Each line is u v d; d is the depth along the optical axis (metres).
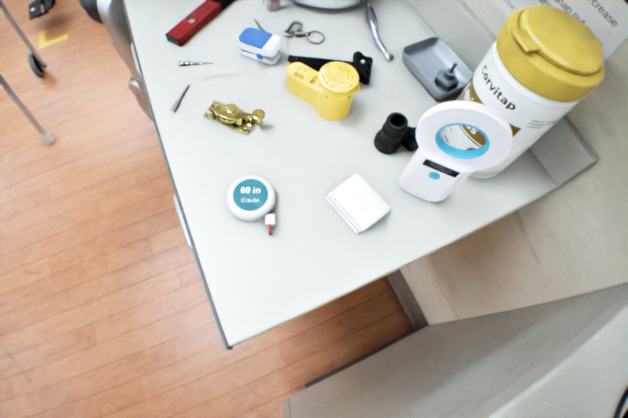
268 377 1.045
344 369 0.974
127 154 1.355
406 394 0.461
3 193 1.253
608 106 0.346
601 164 0.380
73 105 1.449
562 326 0.387
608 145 0.363
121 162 1.338
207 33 0.526
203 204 0.403
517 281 0.601
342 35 0.538
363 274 0.377
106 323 1.081
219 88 0.479
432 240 0.398
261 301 0.360
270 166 0.429
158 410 0.982
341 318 1.132
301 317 1.127
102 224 1.225
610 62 0.324
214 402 1.004
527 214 0.528
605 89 0.342
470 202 0.422
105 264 1.164
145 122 1.425
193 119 0.454
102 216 1.238
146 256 1.185
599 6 0.307
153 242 1.208
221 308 0.354
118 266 1.164
